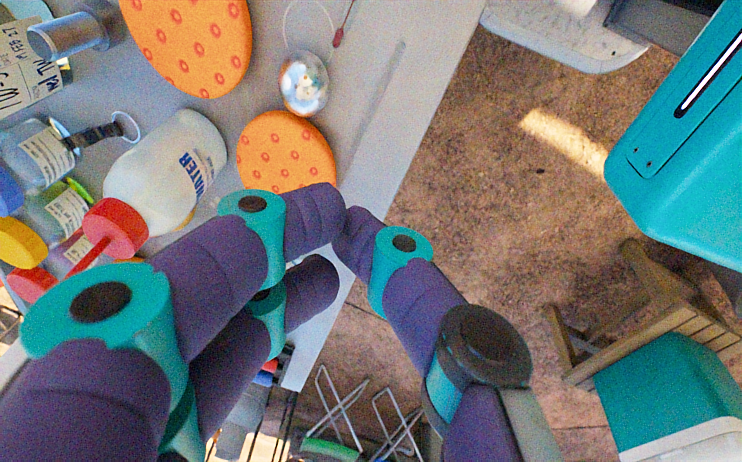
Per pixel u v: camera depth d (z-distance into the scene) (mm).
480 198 1215
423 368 60
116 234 213
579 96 955
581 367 1249
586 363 1234
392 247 73
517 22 662
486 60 931
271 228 58
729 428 841
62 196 346
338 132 289
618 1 613
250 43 239
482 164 1130
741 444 814
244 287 52
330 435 2223
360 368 2124
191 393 50
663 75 891
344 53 248
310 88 229
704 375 939
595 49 671
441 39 234
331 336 1935
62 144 316
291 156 282
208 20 223
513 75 945
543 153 1076
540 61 914
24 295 365
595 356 1207
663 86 195
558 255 1330
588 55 680
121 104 301
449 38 233
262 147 279
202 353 56
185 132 268
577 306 1498
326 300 81
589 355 1655
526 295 1499
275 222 58
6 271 424
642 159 196
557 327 1432
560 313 1494
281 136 270
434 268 69
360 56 248
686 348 1003
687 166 170
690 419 924
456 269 1457
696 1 461
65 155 319
